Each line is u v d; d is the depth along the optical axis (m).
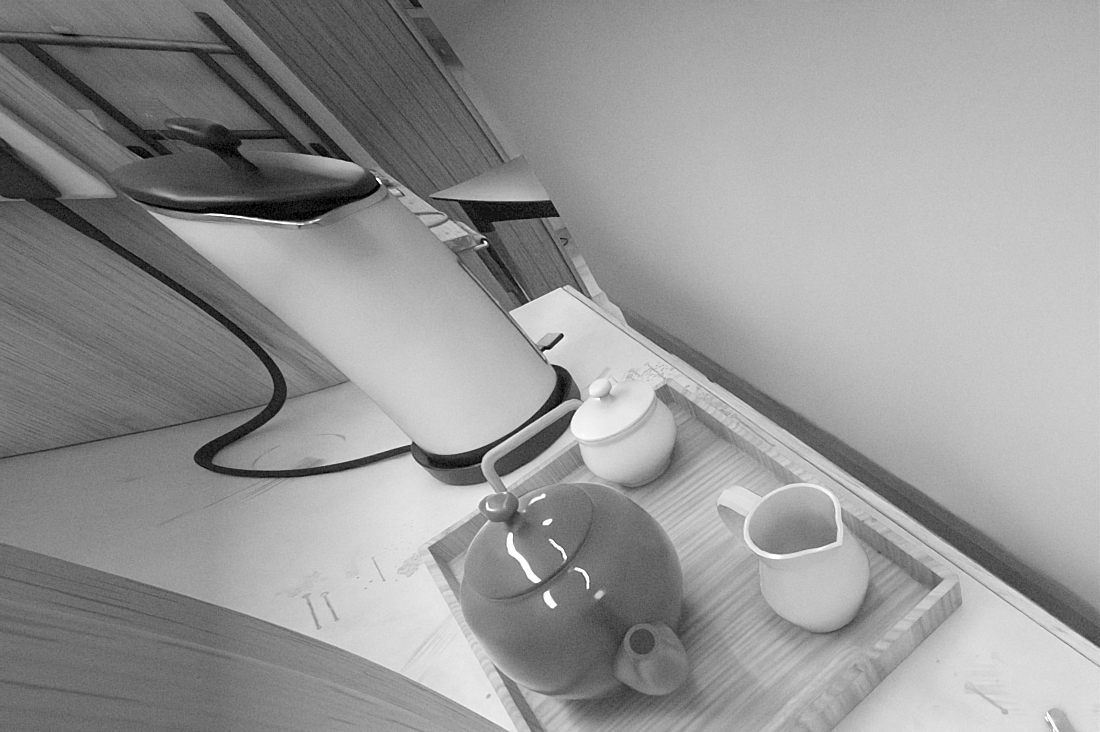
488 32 0.591
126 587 0.089
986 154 0.293
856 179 0.368
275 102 1.492
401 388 0.432
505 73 0.632
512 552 0.279
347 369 0.421
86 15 1.332
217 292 0.539
